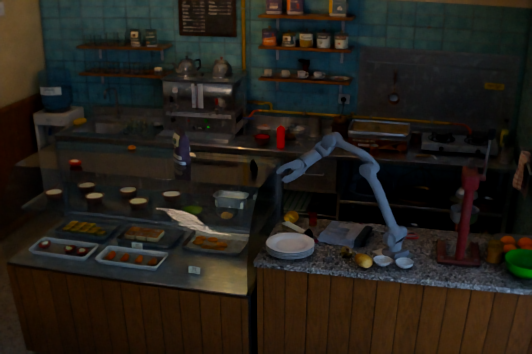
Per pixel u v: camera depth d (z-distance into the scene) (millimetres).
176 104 4766
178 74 4792
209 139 4647
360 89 4821
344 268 2808
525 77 4419
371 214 5061
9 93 4900
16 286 3281
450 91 4668
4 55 4771
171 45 4994
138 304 3127
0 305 4077
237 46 4902
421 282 2717
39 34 5190
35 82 5231
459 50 4533
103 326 3248
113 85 5280
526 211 3877
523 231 3905
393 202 4529
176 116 4813
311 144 4623
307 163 2952
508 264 2692
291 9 4557
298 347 3037
